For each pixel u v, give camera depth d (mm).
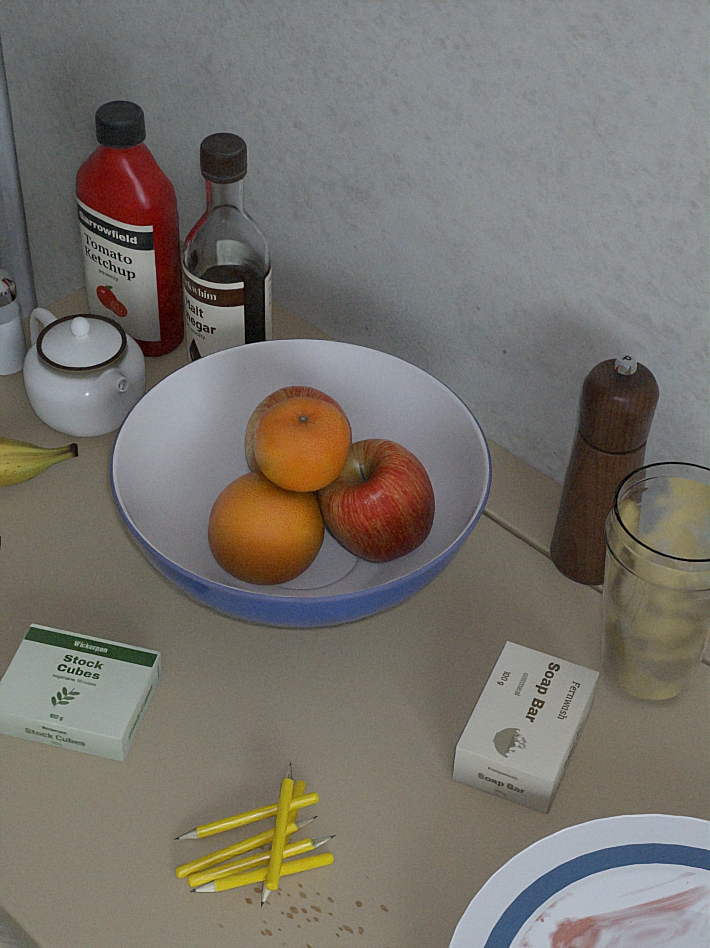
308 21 1119
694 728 1010
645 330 1032
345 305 1253
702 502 982
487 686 986
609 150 979
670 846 911
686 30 895
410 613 1073
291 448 1002
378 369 1125
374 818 954
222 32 1195
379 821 952
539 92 996
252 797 962
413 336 1210
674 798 971
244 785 968
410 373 1113
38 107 1439
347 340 1274
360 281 1224
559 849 906
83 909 904
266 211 1267
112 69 1324
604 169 989
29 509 1133
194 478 1107
